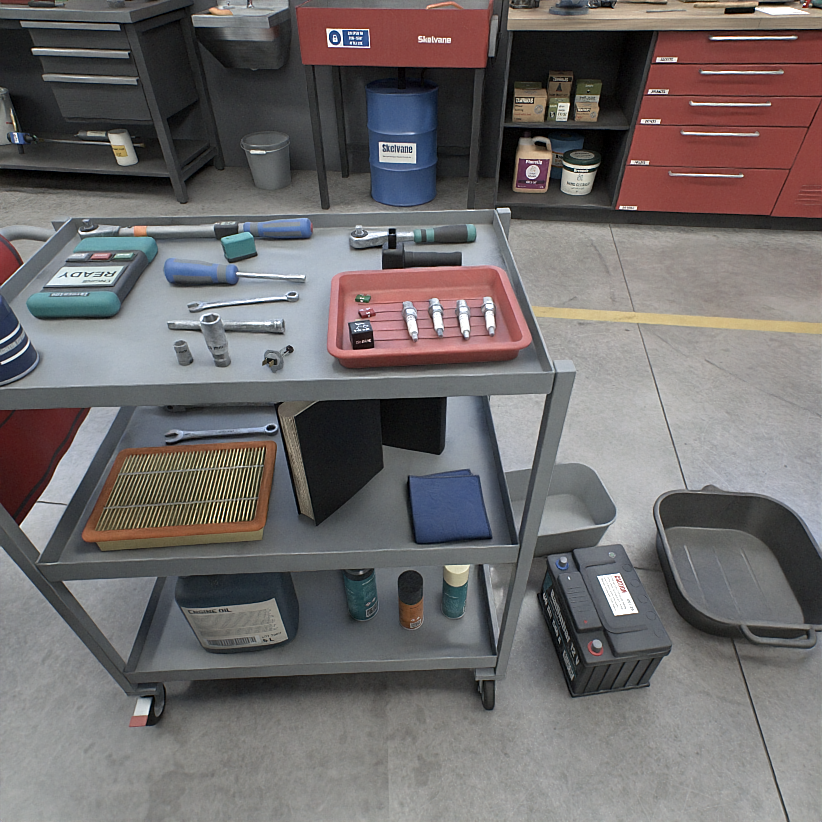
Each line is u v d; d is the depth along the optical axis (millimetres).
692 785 1085
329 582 1232
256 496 905
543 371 652
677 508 1490
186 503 886
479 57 2578
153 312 757
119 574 838
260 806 1065
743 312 2325
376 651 1117
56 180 3524
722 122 2566
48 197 3318
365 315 733
